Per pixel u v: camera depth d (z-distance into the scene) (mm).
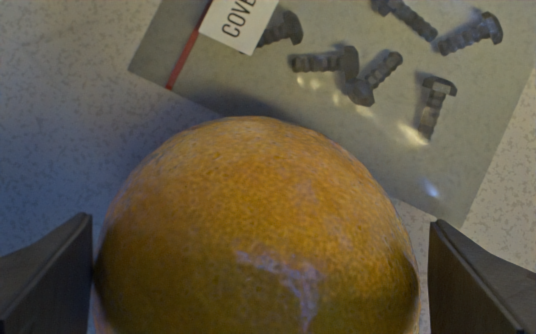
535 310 183
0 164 279
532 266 293
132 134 283
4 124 280
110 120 283
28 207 279
